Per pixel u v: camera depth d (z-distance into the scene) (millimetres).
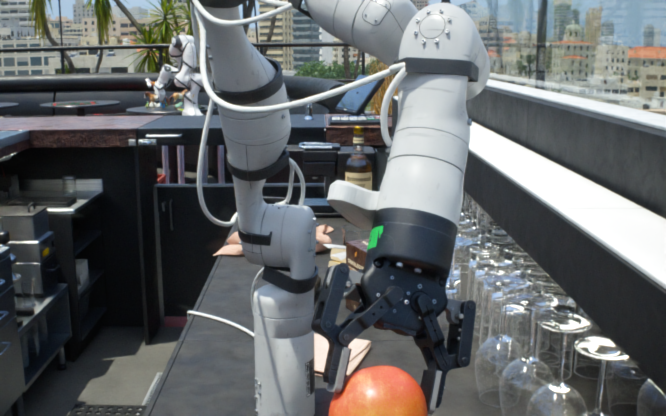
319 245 2093
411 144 670
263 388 1144
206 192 3972
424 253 637
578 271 986
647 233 937
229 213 3994
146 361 3635
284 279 1098
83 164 3923
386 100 689
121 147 3904
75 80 8572
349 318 650
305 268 1101
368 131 3598
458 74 671
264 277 1123
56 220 3478
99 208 3949
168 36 9361
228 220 4002
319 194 3972
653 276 763
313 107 6327
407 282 656
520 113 1839
